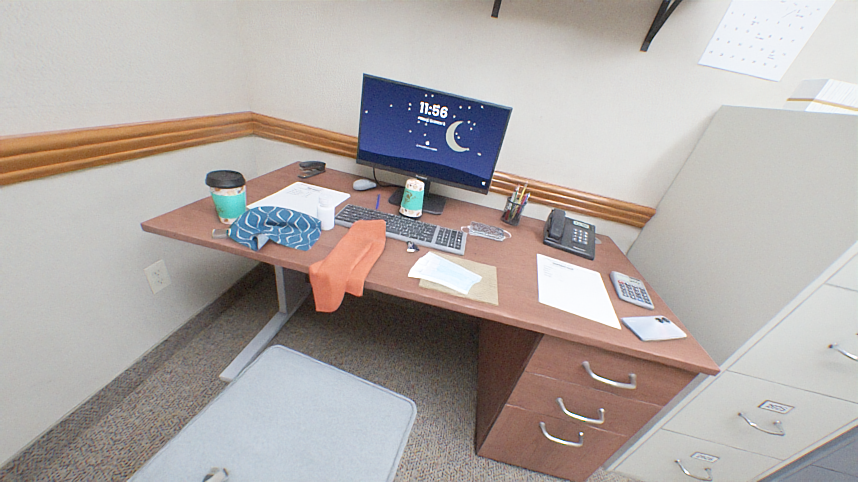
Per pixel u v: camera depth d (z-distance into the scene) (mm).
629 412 833
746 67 964
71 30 687
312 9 1067
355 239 844
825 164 679
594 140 1141
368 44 1095
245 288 1536
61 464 853
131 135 834
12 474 771
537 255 1003
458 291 739
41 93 665
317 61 1149
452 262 851
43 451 827
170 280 1099
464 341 1568
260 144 1355
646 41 966
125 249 922
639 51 988
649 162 1150
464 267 841
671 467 1063
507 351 1003
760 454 960
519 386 848
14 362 730
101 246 855
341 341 1413
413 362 1392
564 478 1088
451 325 1651
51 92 680
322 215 840
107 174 827
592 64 1024
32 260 718
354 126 1251
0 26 587
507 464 1091
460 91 1126
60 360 824
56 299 782
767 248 758
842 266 625
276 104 1254
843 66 930
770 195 782
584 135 1138
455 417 1204
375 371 1312
